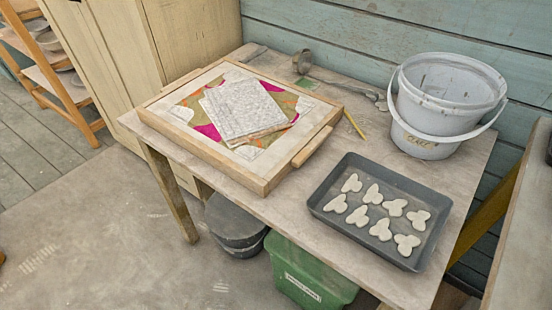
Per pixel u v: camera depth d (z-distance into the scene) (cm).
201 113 81.8
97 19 102.2
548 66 68.7
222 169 71.6
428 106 63.1
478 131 64.6
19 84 233.5
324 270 91.8
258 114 77.8
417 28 80.0
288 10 100.8
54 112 210.0
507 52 71.5
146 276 131.3
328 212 64.7
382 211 64.8
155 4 85.7
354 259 57.9
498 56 73.0
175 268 133.8
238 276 131.3
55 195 161.3
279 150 72.2
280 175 69.0
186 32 98.2
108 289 127.6
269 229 147.1
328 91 95.8
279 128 75.7
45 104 211.6
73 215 152.7
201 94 87.8
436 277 55.4
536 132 65.9
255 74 95.2
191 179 138.5
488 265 114.5
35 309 122.7
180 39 97.5
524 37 68.2
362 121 85.7
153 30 88.6
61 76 187.4
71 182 167.4
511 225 50.3
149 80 105.8
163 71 98.3
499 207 83.5
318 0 92.7
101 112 163.0
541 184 56.1
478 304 102.1
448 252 58.7
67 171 172.9
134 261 136.0
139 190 163.4
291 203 66.8
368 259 57.9
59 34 130.5
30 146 187.2
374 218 63.6
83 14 104.6
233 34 115.8
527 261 46.1
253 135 73.4
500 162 88.1
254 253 135.0
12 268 134.4
